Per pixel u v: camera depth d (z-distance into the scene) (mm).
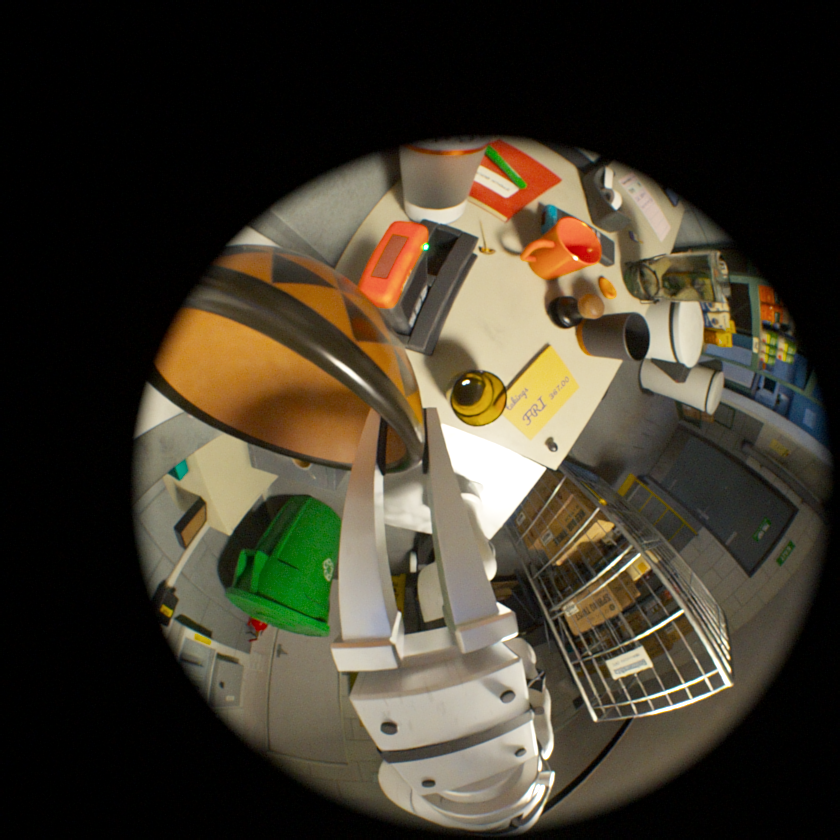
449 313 195
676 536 1479
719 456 1096
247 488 358
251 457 342
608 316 174
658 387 966
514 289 185
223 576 315
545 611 871
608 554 1916
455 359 243
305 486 937
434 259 127
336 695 651
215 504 193
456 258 113
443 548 63
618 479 1867
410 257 54
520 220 95
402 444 80
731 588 645
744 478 771
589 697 1312
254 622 437
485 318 211
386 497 475
